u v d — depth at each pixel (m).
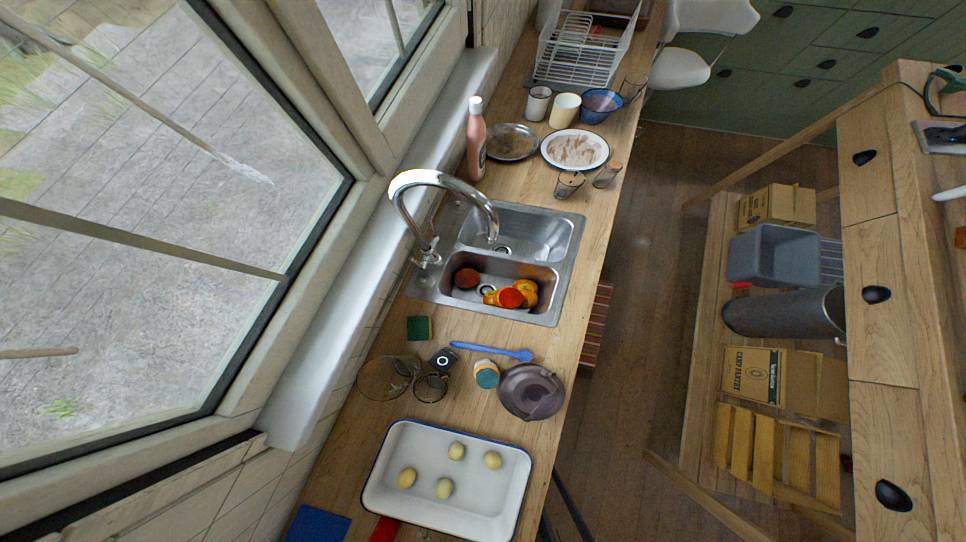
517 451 0.488
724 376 1.153
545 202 0.653
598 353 1.407
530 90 0.670
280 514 0.428
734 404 1.143
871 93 0.859
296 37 0.212
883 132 0.791
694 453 1.089
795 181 1.716
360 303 0.385
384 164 0.386
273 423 0.338
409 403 0.518
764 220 1.252
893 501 0.542
